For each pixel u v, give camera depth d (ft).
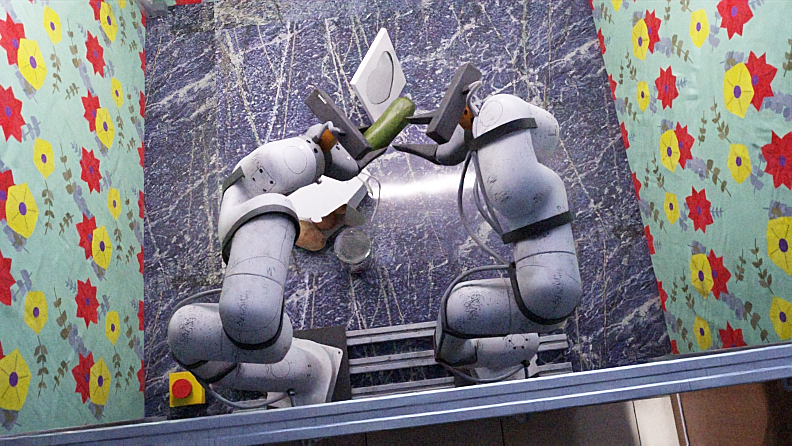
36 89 3.215
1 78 2.905
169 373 4.196
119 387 3.799
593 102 4.750
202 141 4.685
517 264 2.513
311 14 4.996
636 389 1.774
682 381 1.780
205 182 4.590
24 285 2.916
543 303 2.402
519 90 4.784
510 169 2.447
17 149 2.982
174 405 3.967
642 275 4.362
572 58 4.861
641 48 4.165
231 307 2.369
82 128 3.697
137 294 4.246
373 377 4.179
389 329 4.172
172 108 4.767
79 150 3.629
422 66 4.851
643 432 6.459
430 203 4.528
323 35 4.939
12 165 2.925
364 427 1.752
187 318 2.635
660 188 4.127
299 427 1.774
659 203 4.168
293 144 2.839
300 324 4.285
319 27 4.960
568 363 4.097
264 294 2.413
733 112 3.177
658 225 4.221
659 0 3.827
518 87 4.792
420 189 4.560
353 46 4.908
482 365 3.257
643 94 4.220
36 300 3.003
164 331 4.278
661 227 4.178
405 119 3.502
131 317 4.102
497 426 6.493
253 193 2.857
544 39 4.912
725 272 3.429
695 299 3.809
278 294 2.476
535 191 2.438
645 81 4.165
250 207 2.613
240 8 5.020
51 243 3.204
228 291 2.415
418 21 4.968
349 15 4.990
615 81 4.676
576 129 4.687
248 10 5.013
